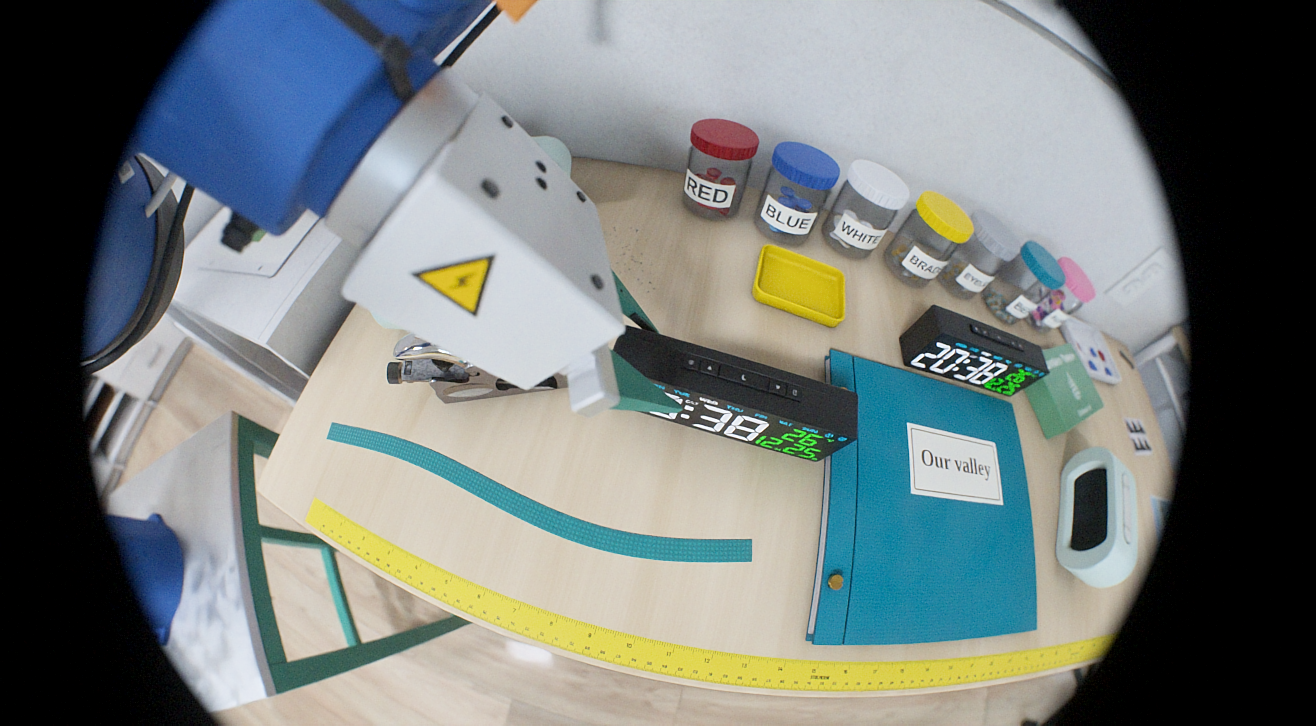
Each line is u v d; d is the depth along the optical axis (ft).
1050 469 0.770
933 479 0.746
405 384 0.879
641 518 0.746
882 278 1.137
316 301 0.902
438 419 0.836
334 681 2.264
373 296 0.295
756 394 0.688
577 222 0.455
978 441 0.800
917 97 0.824
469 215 0.261
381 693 2.304
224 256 0.924
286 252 0.912
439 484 0.757
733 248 1.157
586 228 0.476
